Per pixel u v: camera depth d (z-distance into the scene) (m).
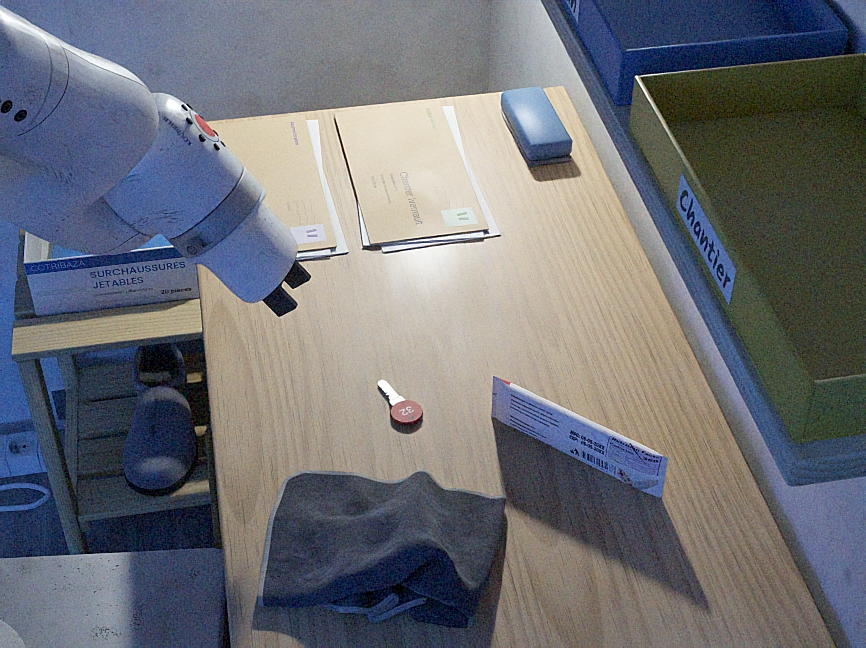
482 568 0.924
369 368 1.104
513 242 1.228
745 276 0.623
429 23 1.798
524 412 1.026
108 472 1.895
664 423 1.058
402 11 1.779
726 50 0.781
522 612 0.924
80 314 1.678
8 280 1.946
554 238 1.233
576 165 1.319
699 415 1.064
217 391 1.084
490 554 0.940
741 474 1.018
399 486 1.000
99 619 1.057
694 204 0.678
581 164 1.320
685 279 0.694
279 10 1.745
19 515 2.024
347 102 1.855
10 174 0.846
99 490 1.863
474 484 1.010
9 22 0.747
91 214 0.920
